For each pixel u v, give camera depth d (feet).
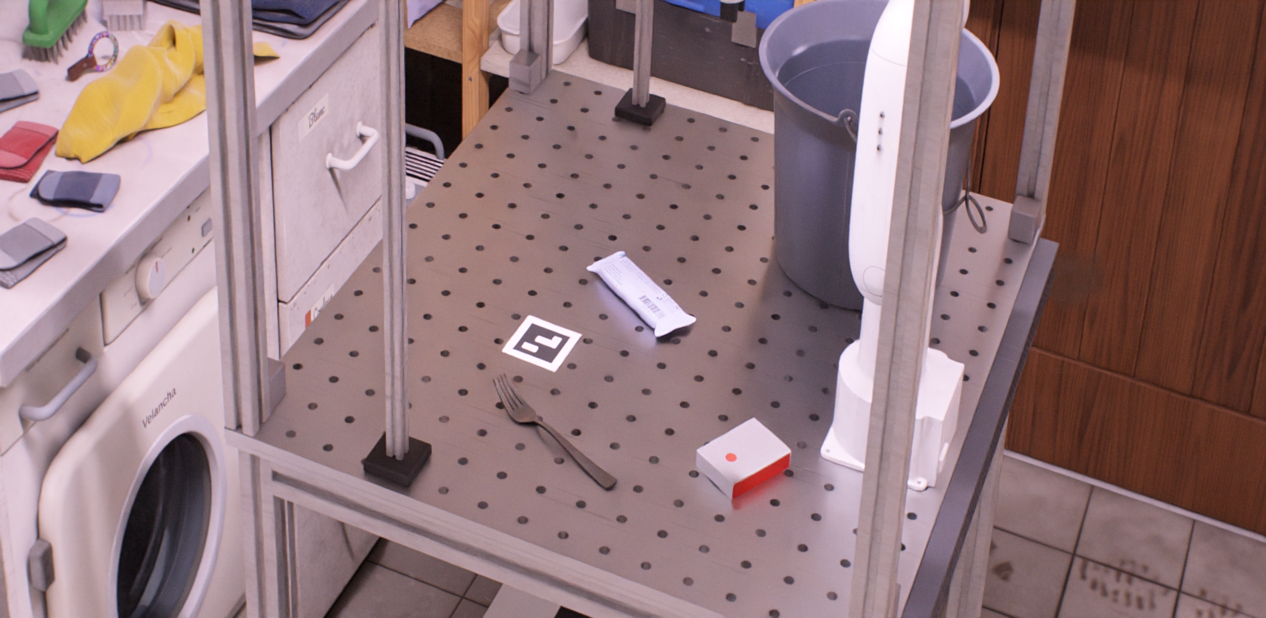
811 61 8.630
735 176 9.069
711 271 8.470
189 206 9.005
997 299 8.438
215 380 9.313
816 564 7.102
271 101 9.163
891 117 6.625
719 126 9.396
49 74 9.162
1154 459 12.308
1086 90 11.588
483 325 8.077
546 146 9.164
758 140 9.338
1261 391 11.876
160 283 8.766
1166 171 11.583
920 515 7.340
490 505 7.239
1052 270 8.793
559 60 11.576
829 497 7.387
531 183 8.915
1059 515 12.285
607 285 8.345
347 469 7.344
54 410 8.083
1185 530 12.249
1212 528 12.278
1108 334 12.135
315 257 10.000
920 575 7.107
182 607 9.508
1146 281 11.900
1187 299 11.839
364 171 10.345
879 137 6.675
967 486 7.500
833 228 8.152
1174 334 11.960
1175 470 12.280
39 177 8.501
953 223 8.369
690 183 8.995
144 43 9.435
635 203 8.841
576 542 7.114
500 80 13.167
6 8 9.614
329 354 7.868
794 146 8.138
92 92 8.700
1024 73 11.673
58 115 8.894
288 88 9.293
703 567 7.054
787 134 8.166
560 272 8.397
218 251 7.156
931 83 5.804
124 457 8.675
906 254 6.084
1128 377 12.188
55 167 8.568
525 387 7.782
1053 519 12.253
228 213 7.108
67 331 8.271
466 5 11.489
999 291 8.485
